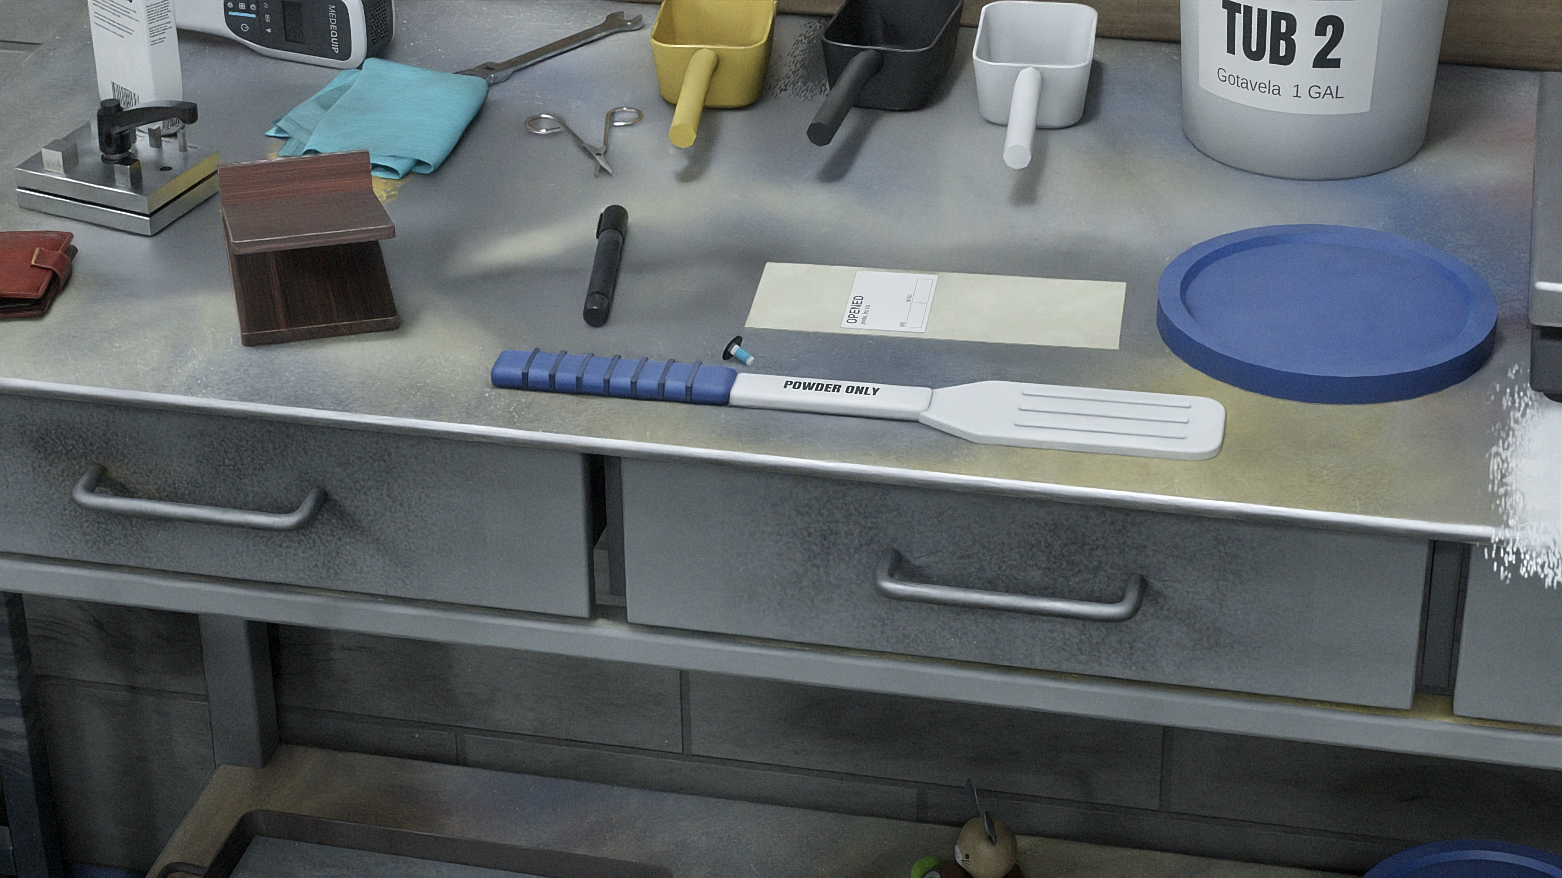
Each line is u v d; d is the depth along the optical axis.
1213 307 1.903
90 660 2.830
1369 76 2.048
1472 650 1.775
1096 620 1.771
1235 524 1.769
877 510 1.816
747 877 2.596
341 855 2.560
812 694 2.677
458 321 1.928
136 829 2.914
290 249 1.993
